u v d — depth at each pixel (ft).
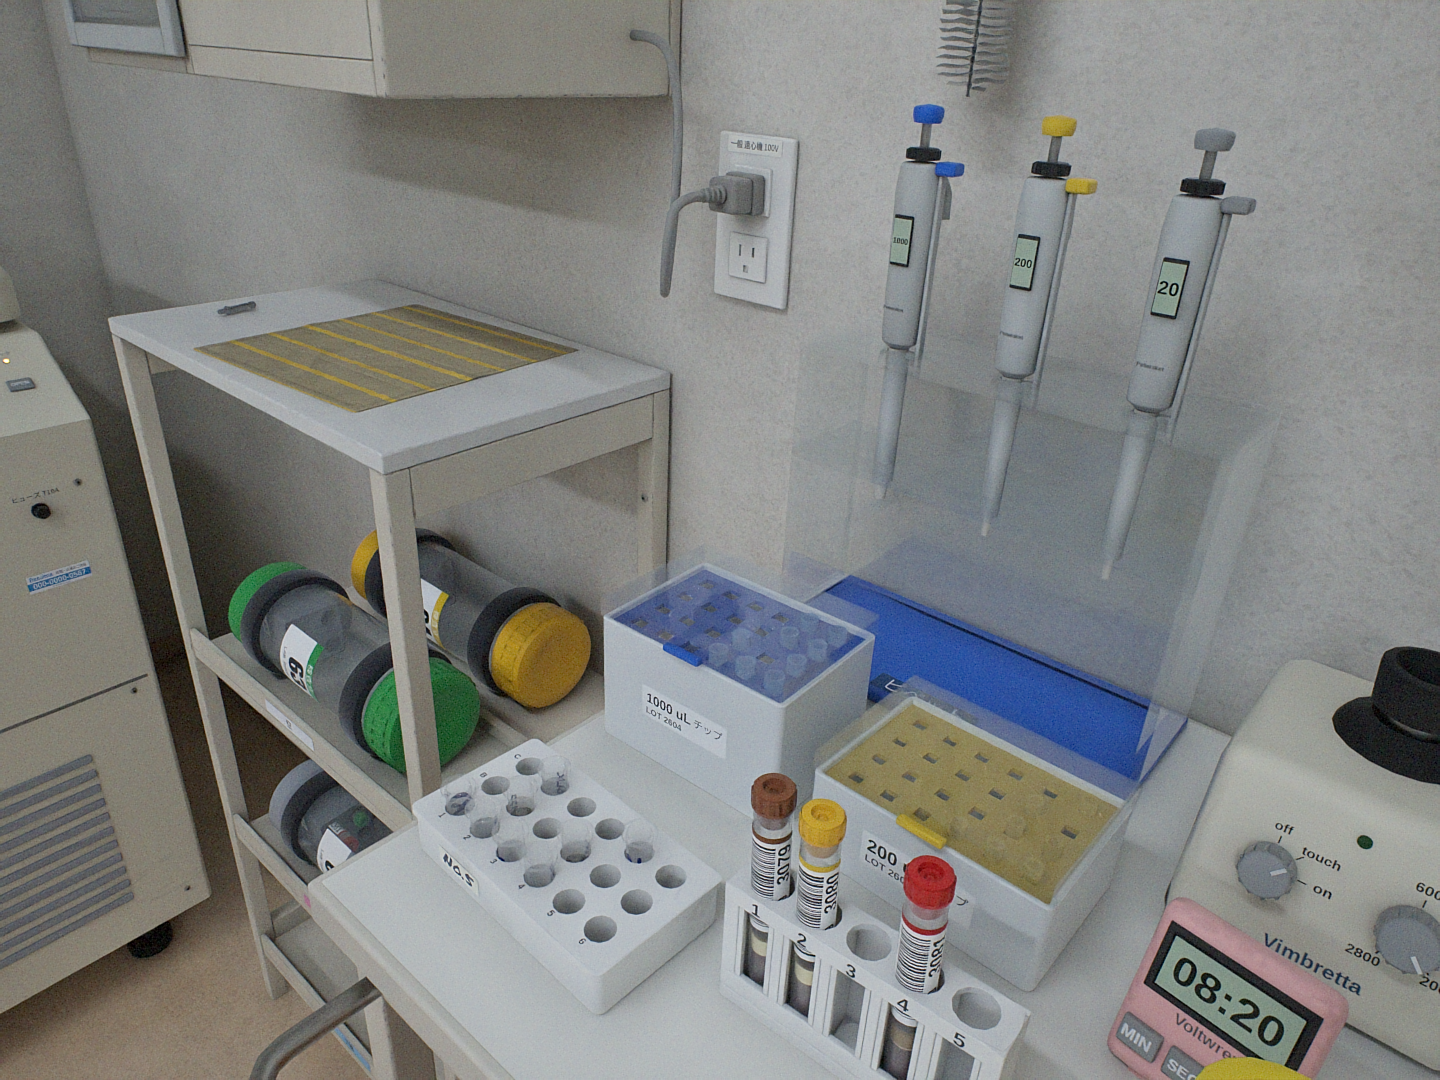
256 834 3.742
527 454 2.444
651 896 1.434
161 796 4.057
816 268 2.339
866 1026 1.219
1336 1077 1.320
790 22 2.182
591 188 2.753
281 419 2.402
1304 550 1.820
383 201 3.451
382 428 2.266
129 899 4.087
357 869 1.571
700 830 1.682
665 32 2.341
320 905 1.520
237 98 3.901
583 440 2.576
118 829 3.961
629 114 2.576
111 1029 4.140
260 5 2.069
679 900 1.427
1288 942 1.406
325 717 3.156
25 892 3.758
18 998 3.873
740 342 2.568
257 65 2.152
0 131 4.927
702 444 2.778
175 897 4.261
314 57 1.999
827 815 1.192
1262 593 1.894
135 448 5.900
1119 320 1.912
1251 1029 1.186
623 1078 1.275
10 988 3.836
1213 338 1.810
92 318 5.504
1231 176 1.710
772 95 2.271
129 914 4.120
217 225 4.368
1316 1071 1.154
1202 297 1.551
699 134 2.445
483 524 3.678
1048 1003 1.404
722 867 1.608
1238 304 1.765
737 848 1.648
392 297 3.364
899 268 1.856
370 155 3.416
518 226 3.012
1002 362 1.783
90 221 5.346
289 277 4.077
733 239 2.435
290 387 2.486
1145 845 1.695
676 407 2.801
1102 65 1.791
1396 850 1.332
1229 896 1.453
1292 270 1.694
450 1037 1.325
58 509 3.412
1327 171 1.617
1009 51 1.891
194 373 2.675
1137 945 1.503
